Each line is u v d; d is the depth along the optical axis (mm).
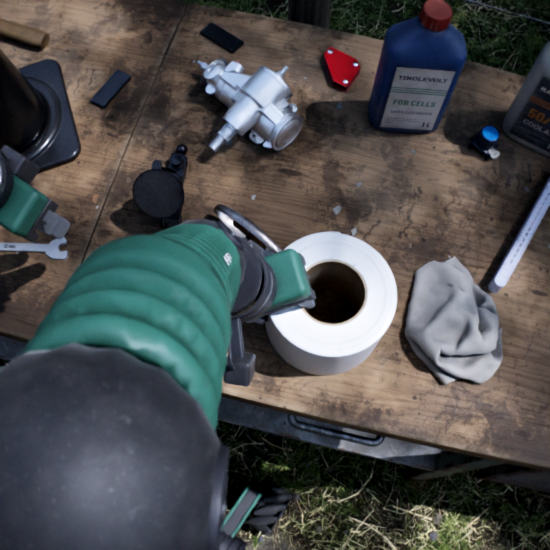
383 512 1542
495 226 883
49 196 891
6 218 578
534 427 783
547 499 1550
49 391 165
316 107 948
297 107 948
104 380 172
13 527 147
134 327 212
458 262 860
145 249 261
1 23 972
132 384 176
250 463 1583
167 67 973
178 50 985
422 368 810
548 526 1525
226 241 436
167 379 192
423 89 826
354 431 1335
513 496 1554
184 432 175
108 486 154
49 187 896
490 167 917
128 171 906
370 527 1528
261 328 826
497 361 794
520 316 836
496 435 779
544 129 871
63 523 147
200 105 947
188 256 268
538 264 863
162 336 214
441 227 881
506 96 964
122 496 154
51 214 675
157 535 158
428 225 881
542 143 898
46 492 149
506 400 795
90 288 241
